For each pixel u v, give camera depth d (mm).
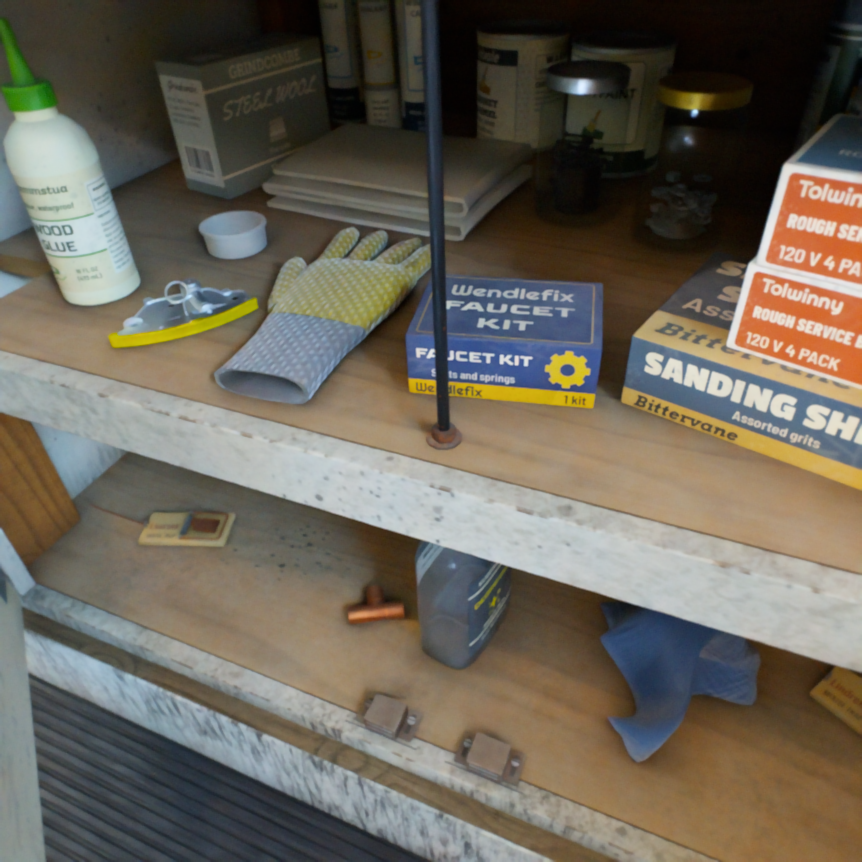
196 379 472
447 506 387
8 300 573
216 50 714
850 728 576
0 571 668
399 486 394
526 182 747
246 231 657
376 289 525
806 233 331
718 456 392
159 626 679
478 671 629
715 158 786
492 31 771
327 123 815
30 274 649
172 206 728
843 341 347
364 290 524
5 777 500
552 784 549
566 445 404
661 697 577
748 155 790
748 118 854
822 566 329
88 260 535
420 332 424
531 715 594
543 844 535
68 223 514
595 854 528
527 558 387
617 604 675
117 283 557
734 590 339
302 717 605
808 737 571
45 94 478
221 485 835
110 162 768
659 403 417
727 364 377
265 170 763
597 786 547
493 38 759
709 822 523
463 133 896
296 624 676
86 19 702
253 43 738
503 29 800
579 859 526
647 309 525
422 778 577
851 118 372
